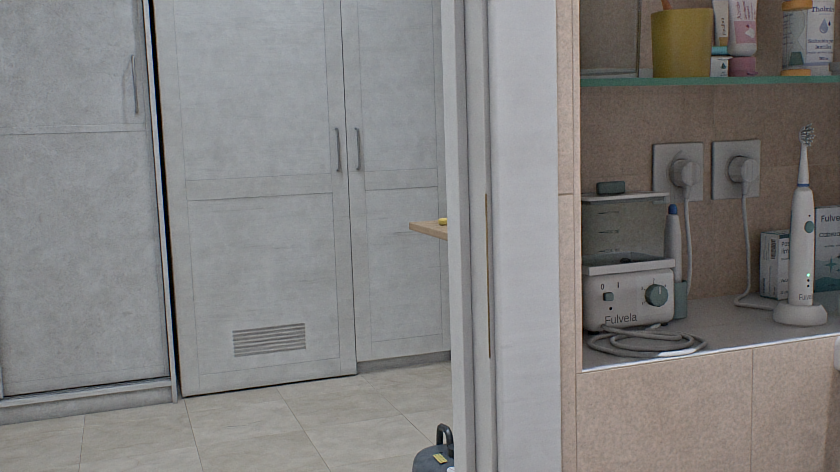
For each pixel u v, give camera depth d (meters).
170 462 2.929
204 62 3.511
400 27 3.781
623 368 0.896
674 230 1.067
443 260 3.975
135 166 3.464
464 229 0.856
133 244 3.495
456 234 0.863
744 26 0.954
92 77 3.371
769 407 0.971
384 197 3.844
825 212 1.218
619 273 1.025
